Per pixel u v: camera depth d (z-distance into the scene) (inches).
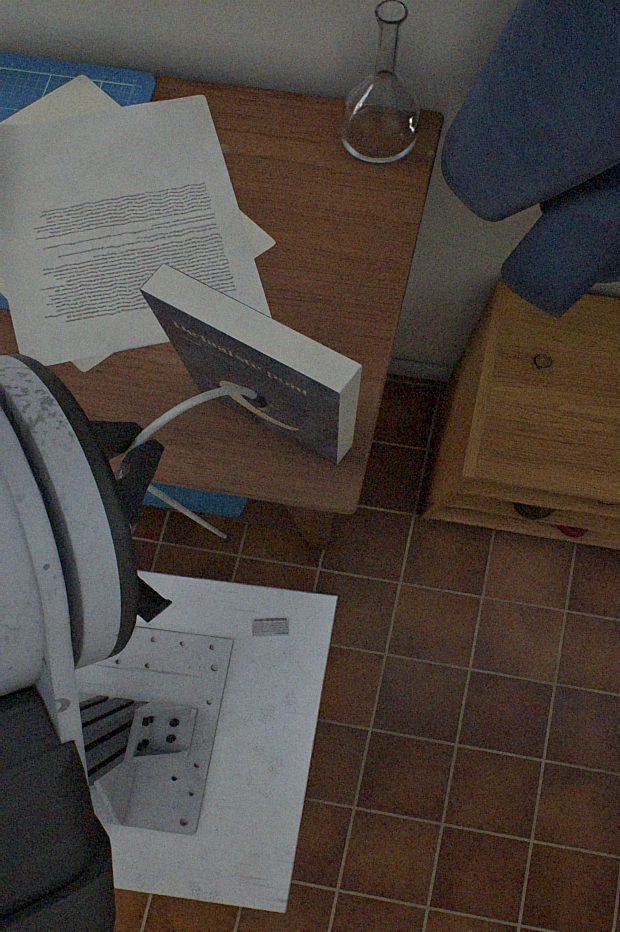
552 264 26.31
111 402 24.91
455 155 25.89
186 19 25.87
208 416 24.72
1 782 3.80
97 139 27.33
